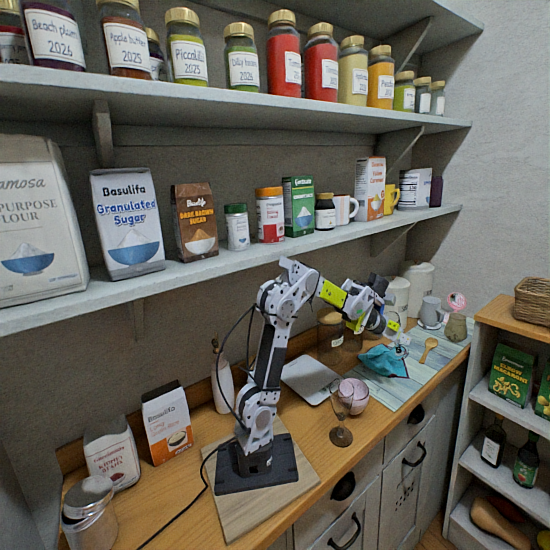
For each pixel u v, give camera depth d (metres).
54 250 0.470
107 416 0.774
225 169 0.849
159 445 0.719
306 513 0.712
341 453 0.728
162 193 0.755
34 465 0.691
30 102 0.452
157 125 0.695
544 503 1.027
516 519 1.236
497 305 1.089
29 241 0.450
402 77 0.962
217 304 0.917
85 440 0.645
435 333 1.214
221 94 0.537
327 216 0.867
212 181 0.832
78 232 0.519
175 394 0.722
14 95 0.416
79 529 0.514
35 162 0.439
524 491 1.071
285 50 0.655
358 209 1.001
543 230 1.054
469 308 1.324
